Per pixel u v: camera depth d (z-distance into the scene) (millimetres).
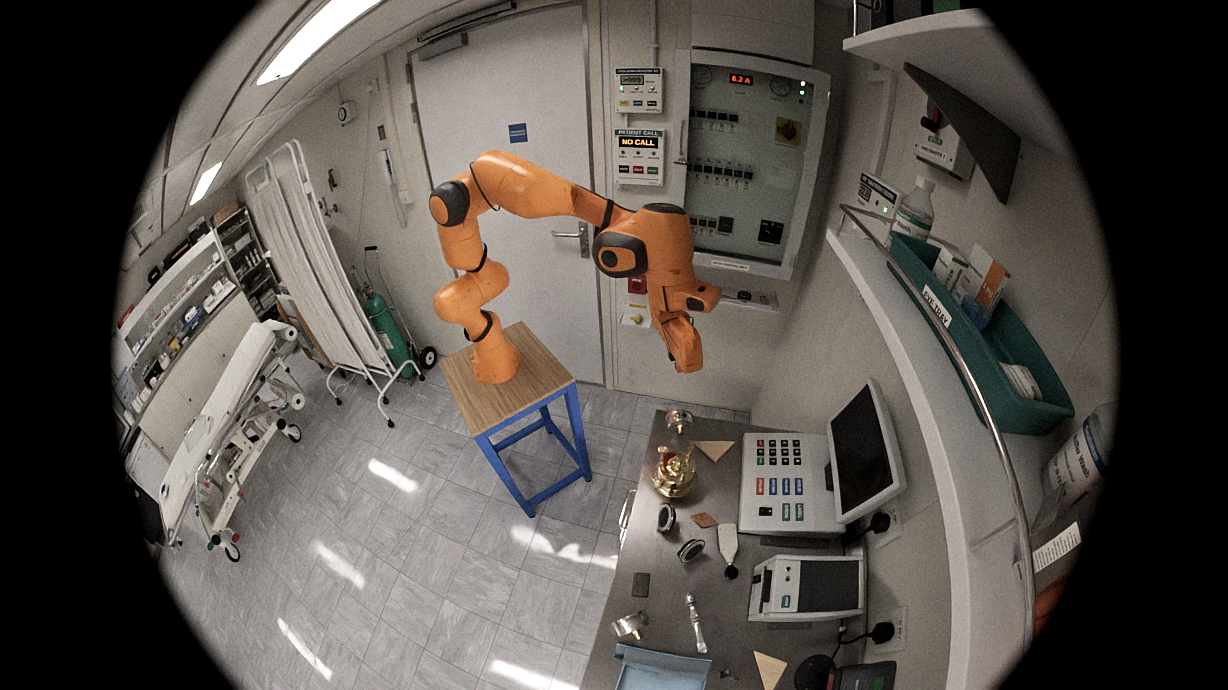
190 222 1100
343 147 1251
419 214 1519
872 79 484
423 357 2151
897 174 512
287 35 235
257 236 2022
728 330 1578
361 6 323
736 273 1360
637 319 1589
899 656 237
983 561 86
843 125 766
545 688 888
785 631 433
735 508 643
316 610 910
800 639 413
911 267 280
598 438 1844
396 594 1119
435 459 1720
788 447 693
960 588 86
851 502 476
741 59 671
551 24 778
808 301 1180
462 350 1220
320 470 1570
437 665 894
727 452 747
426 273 1818
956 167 275
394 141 1196
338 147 1251
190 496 621
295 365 2328
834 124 807
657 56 824
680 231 494
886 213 547
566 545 1400
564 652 1022
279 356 1534
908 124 416
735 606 489
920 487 386
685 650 435
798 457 666
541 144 1156
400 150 1242
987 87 87
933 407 178
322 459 1633
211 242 1379
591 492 1606
